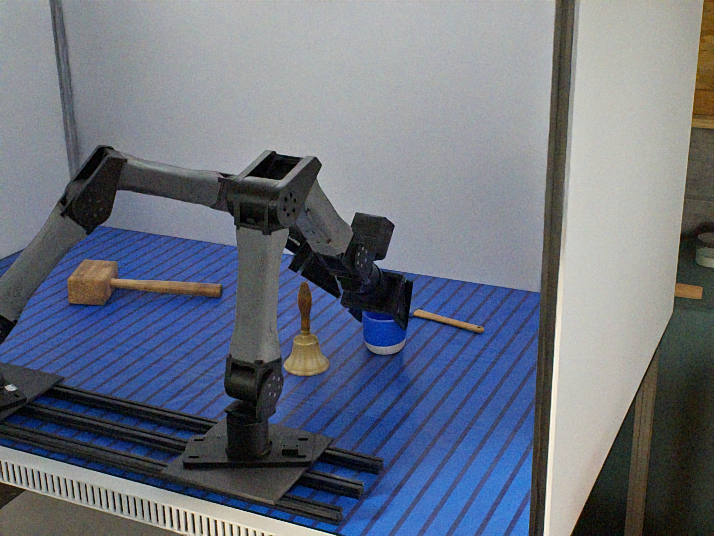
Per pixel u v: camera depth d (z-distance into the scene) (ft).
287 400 5.797
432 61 6.947
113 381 6.041
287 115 7.548
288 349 6.401
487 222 7.164
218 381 6.021
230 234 8.111
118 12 7.869
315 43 7.265
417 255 7.478
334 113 7.382
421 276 7.485
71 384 6.014
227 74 7.646
